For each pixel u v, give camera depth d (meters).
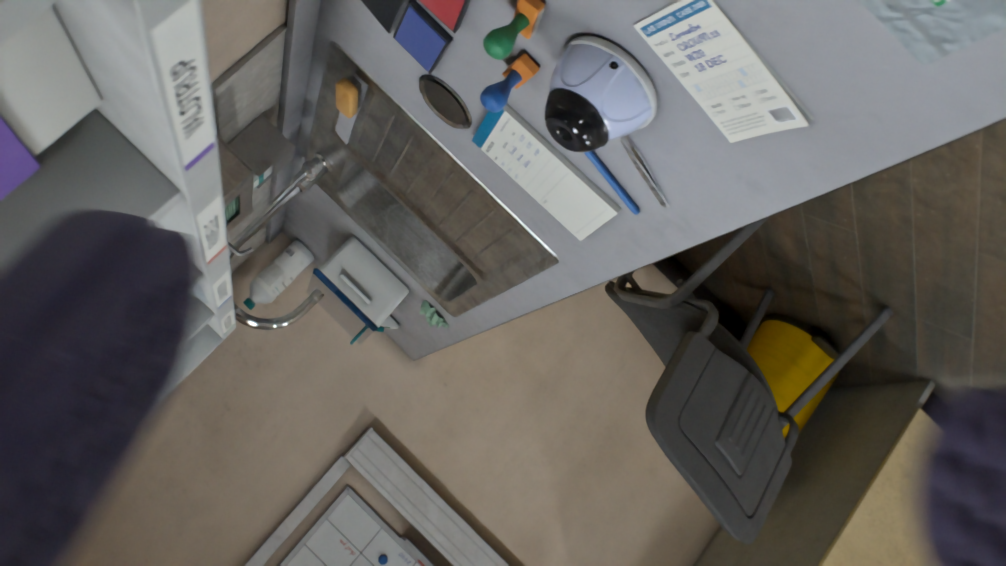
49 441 0.058
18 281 0.066
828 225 2.391
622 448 2.906
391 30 1.186
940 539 0.076
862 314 2.573
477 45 1.069
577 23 0.894
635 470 2.896
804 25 0.689
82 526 0.066
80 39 0.331
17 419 0.054
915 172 2.030
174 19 0.264
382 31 1.232
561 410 2.894
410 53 1.191
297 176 1.806
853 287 2.511
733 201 0.925
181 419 2.633
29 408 0.055
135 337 0.070
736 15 0.732
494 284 1.676
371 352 2.807
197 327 0.877
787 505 2.672
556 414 2.887
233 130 1.517
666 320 2.317
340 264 2.155
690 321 2.232
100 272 0.069
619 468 2.886
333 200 2.075
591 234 1.223
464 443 2.796
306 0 1.248
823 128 0.755
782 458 2.214
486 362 2.881
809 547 2.420
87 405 0.063
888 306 2.459
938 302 2.296
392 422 2.765
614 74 0.860
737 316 3.108
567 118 0.868
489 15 1.001
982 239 2.028
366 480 2.702
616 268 1.245
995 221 1.961
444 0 1.025
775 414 2.196
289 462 2.667
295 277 2.715
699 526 2.893
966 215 2.011
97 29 0.296
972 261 2.101
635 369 2.988
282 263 2.687
